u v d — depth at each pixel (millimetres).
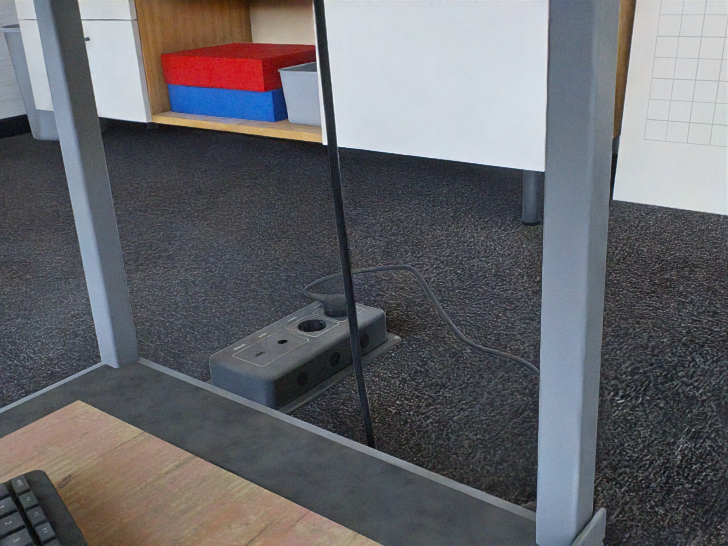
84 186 662
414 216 1641
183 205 1808
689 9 1518
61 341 1186
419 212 1664
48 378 1081
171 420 634
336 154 545
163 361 1109
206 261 1465
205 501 535
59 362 1123
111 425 630
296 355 1000
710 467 822
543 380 441
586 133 382
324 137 1724
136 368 719
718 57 1501
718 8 1487
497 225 1560
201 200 1837
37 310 1299
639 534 737
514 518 504
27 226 1727
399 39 1531
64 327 1231
